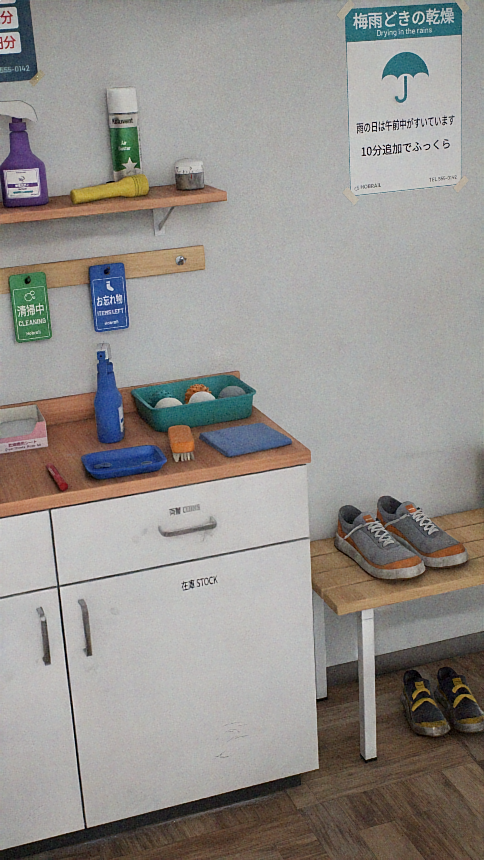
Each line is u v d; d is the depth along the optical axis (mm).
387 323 2996
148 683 2545
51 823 2565
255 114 2735
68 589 2423
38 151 2600
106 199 2538
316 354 2956
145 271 2740
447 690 3083
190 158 2626
